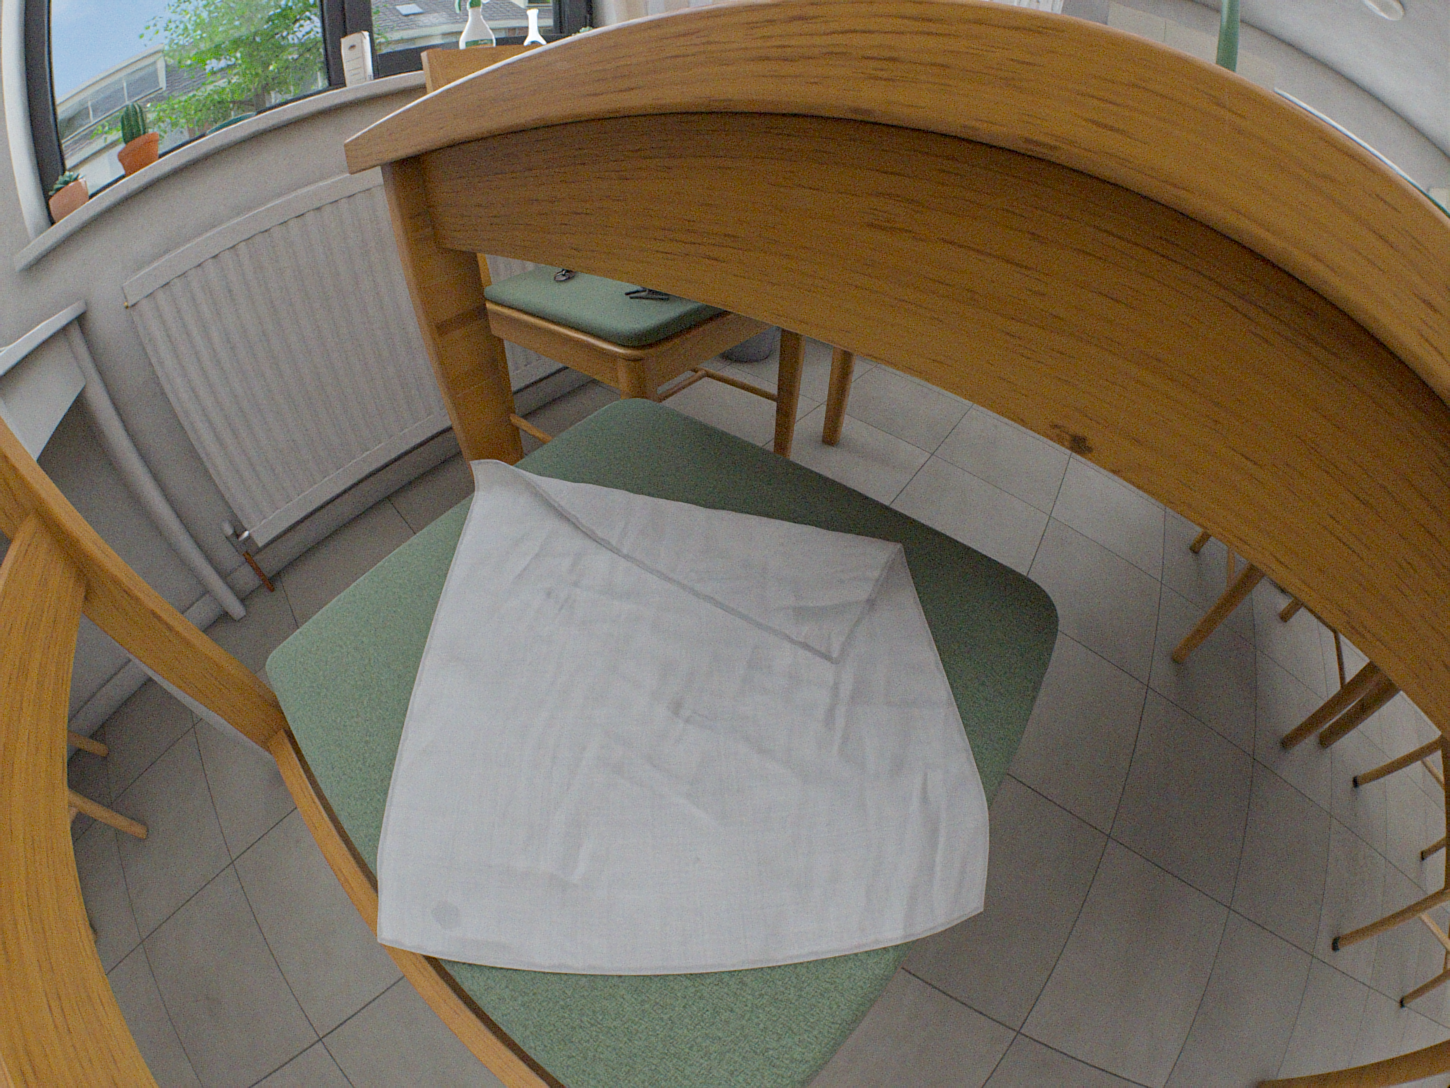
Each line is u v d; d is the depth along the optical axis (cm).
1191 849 50.1
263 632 80.6
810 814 21.3
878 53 7.3
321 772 21.3
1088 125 5.7
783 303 17.6
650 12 31.2
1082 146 6.1
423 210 30.8
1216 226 5.2
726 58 9.3
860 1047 40.5
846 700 25.4
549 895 18.4
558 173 20.7
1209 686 70.7
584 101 12.6
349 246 68.5
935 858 19.3
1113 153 5.7
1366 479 6.0
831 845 20.2
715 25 8.8
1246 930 36.4
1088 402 12.1
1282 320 6.6
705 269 19.0
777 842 20.4
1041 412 13.4
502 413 47.7
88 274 33.4
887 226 13.3
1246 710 65.2
